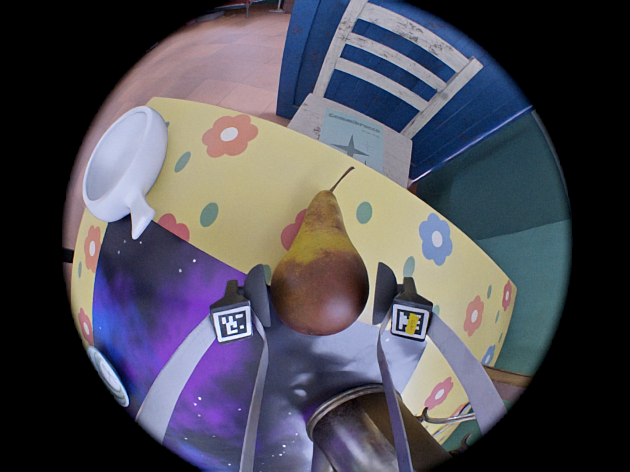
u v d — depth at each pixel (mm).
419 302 80
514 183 362
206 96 934
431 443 68
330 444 108
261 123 190
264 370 58
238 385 149
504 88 254
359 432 107
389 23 221
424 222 215
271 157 187
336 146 534
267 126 190
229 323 83
